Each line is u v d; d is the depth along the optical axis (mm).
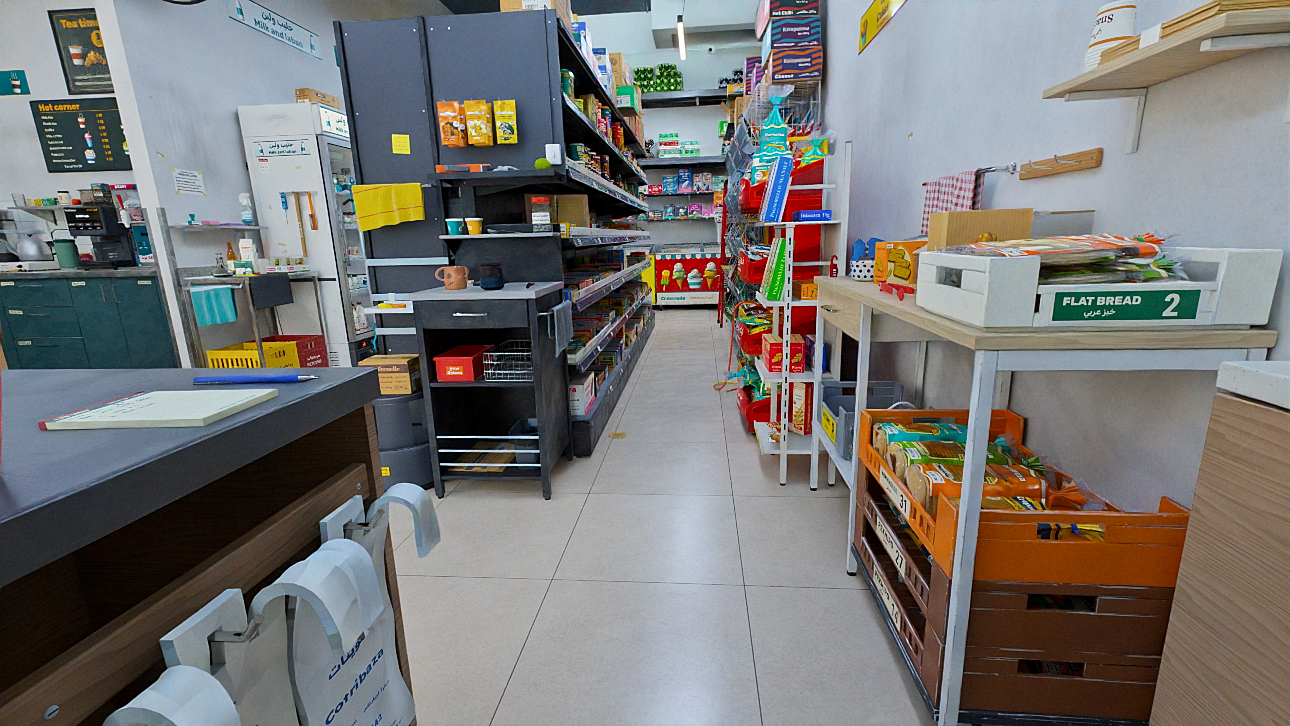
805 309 2771
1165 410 1058
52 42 4415
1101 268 908
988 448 1346
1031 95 1474
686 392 3801
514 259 2509
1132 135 1118
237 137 4065
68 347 4340
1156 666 1039
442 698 1317
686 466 2585
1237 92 919
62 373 703
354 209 2521
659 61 7882
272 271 3963
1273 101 863
